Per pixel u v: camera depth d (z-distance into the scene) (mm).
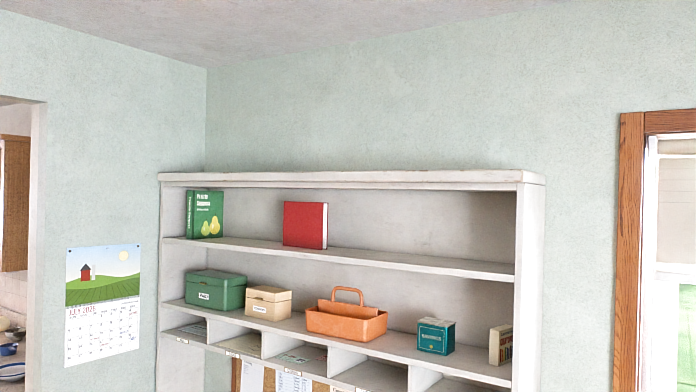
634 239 1327
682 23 1286
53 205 1762
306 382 1949
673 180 1319
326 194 1911
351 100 1861
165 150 2142
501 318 1531
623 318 1340
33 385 1772
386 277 1759
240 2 1509
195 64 2245
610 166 1376
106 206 1926
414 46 1717
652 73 1322
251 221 2134
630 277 1332
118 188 1966
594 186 1397
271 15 1611
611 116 1376
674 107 1294
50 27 1740
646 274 1402
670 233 1319
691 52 1275
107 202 1929
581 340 1411
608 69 1381
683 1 1286
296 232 1846
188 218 2057
